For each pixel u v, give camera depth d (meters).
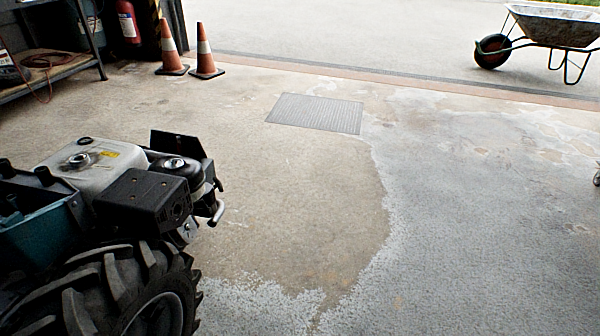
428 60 3.684
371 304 1.237
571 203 1.786
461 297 1.282
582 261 1.463
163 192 0.833
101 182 0.903
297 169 1.895
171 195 0.838
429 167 1.985
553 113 2.716
